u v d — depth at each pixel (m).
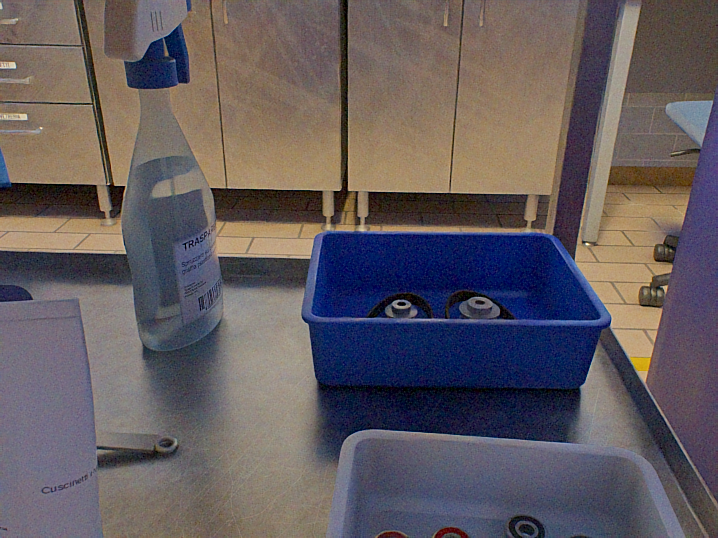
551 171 1.942
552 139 1.901
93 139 1.963
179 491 0.375
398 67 1.833
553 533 0.345
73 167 2.004
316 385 0.467
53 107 1.927
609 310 1.652
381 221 2.189
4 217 2.196
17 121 1.950
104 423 0.429
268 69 1.852
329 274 0.576
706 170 0.472
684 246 0.502
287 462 0.396
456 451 0.348
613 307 1.666
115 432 0.421
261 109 1.901
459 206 2.323
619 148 2.484
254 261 0.617
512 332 0.435
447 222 2.185
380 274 0.578
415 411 0.441
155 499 0.370
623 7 1.721
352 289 0.583
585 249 1.991
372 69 1.839
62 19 1.820
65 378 0.239
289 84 1.867
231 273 0.623
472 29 1.782
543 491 0.352
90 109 1.924
